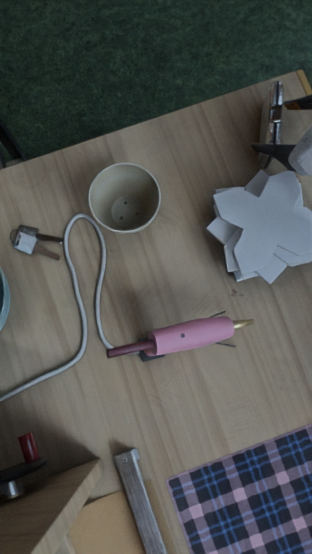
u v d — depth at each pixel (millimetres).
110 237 771
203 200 781
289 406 727
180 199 781
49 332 746
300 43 1817
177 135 800
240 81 1797
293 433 720
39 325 747
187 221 775
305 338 744
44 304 753
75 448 717
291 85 815
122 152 795
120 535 695
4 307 648
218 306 752
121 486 708
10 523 463
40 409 726
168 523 700
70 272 761
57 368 736
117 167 723
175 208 779
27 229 770
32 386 732
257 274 734
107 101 1781
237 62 1804
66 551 526
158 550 678
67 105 1781
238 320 682
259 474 710
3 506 585
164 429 721
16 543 375
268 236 715
